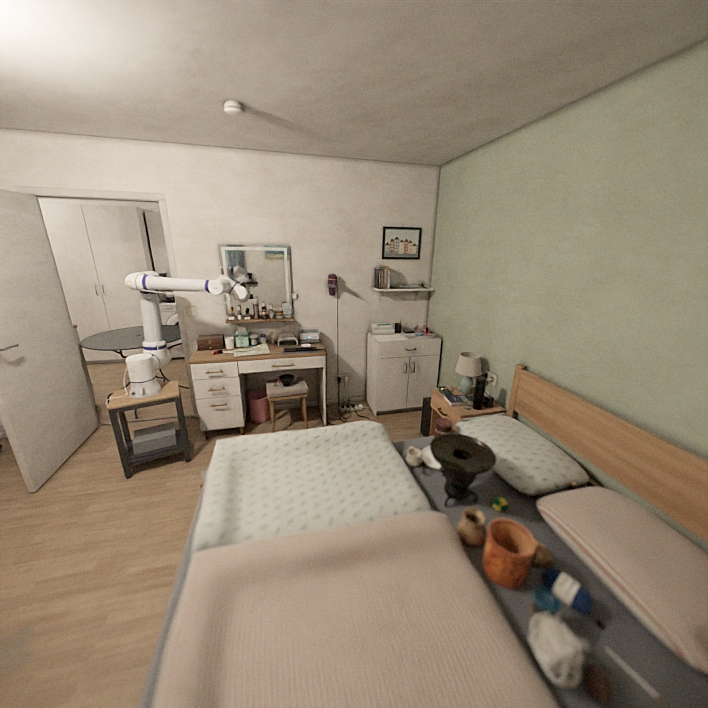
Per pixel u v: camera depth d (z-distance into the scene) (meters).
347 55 1.295
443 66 1.361
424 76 1.443
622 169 1.469
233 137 2.312
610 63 1.318
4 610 1.496
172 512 2.057
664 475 1.342
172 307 4.513
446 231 2.985
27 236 2.268
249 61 1.349
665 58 1.278
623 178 1.467
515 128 2.045
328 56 1.304
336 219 2.938
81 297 4.217
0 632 1.412
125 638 1.398
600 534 1.210
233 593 1.002
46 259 2.443
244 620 0.949
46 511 2.048
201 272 2.794
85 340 3.109
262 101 1.723
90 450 2.655
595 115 1.573
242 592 1.011
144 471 2.422
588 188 1.631
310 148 2.541
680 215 1.271
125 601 1.543
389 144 2.408
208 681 0.790
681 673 0.926
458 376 2.940
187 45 1.248
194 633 0.859
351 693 0.799
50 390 2.397
